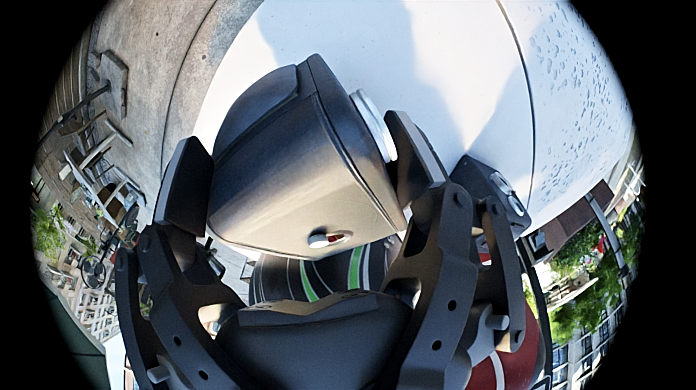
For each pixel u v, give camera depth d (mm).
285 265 183
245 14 410
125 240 1920
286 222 67
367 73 135
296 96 54
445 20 78
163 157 1062
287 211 59
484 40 78
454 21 75
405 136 54
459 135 169
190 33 400
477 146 174
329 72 52
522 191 214
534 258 501
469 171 174
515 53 71
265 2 76
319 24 100
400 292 53
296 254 112
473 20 66
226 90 146
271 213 59
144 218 2175
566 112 78
